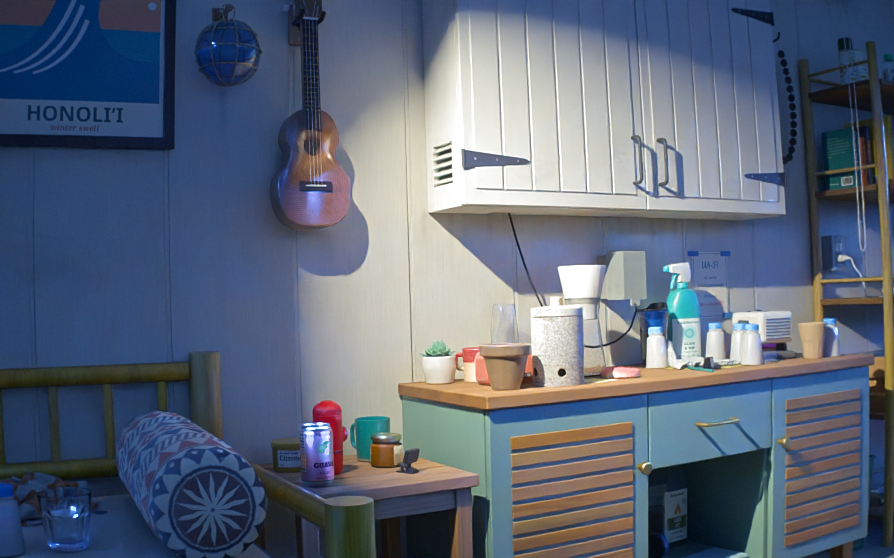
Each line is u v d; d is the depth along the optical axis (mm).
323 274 2226
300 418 2185
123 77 2009
